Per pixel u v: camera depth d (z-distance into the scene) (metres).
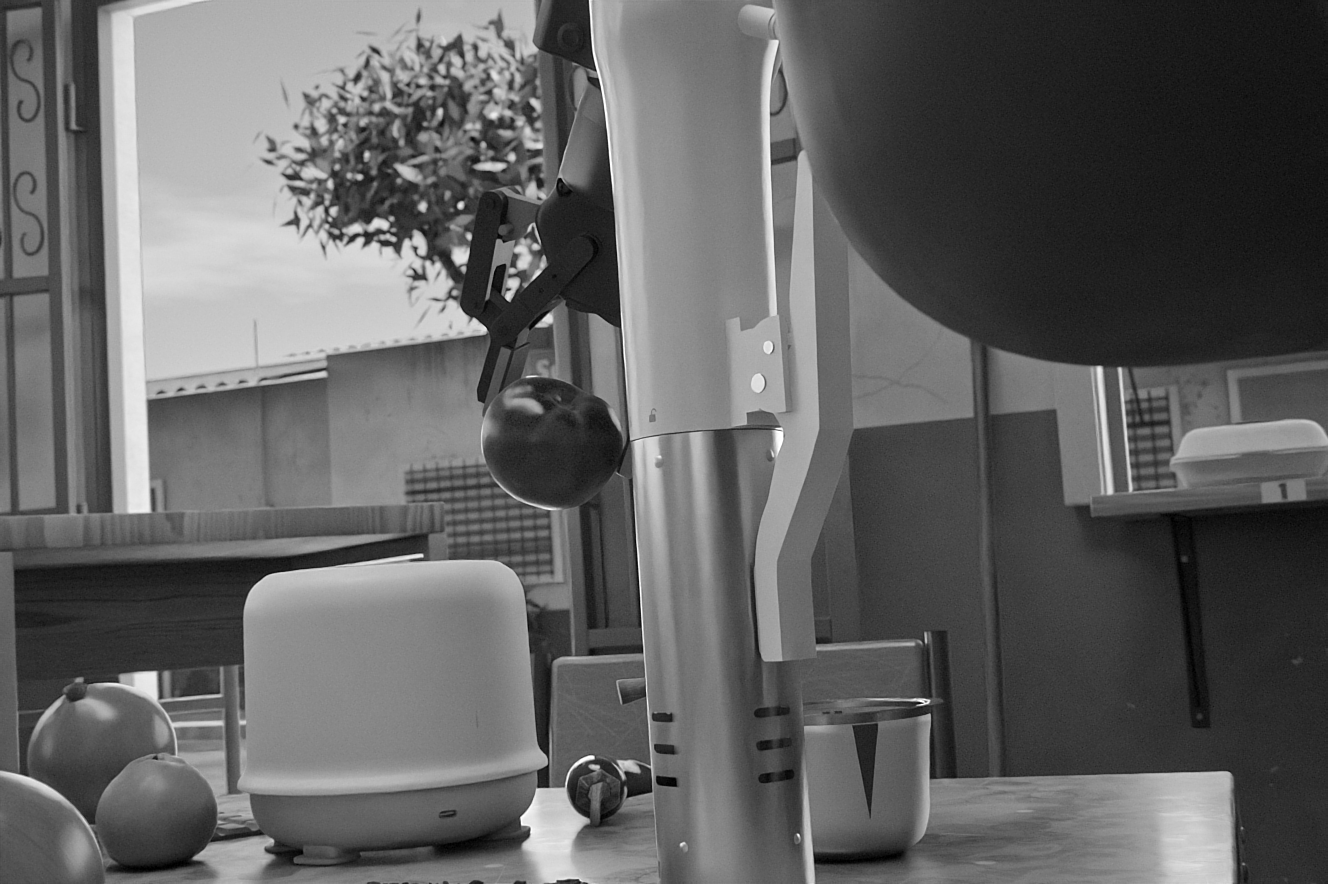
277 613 0.763
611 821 0.833
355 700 0.745
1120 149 0.277
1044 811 0.770
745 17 0.559
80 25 3.129
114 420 3.055
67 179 3.122
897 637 2.490
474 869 0.711
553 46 0.683
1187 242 0.287
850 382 0.537
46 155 3.034
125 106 3.225
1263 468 1.993
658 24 0.559
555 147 2.655
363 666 0.747
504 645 0.785
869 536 2.515
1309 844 2.264
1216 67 0.271
